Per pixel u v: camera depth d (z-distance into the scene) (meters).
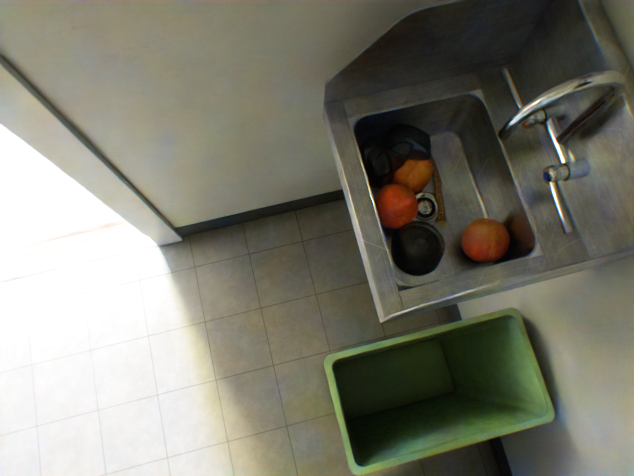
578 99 0.681
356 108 0.803
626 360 0.755
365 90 0.794
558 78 0.713
